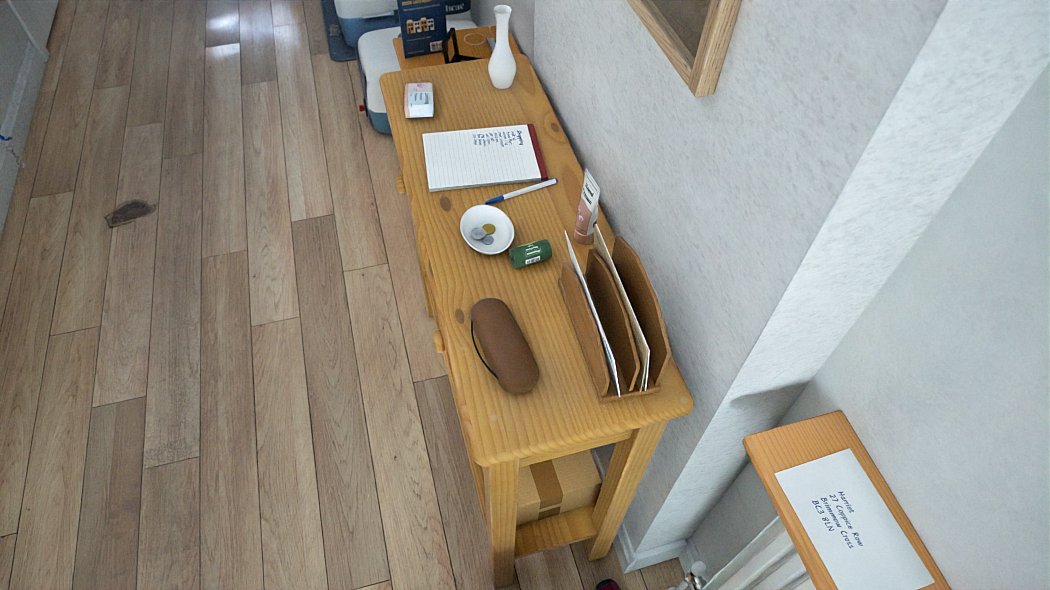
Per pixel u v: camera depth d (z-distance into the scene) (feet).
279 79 8.608
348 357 6.115
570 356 3.122
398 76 4.392
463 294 3.321
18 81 7.920
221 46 9.022
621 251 3.126
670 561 5.104
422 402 5.862
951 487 2.291
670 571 5.059
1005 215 1.878
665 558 5.023
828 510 2.540
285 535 5.130
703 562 4.763
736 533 4.113
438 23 6.287
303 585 4.915
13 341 6.099
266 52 8.965
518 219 3.642
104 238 6.891
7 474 5.338
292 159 7.696
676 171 2.867
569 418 2.928
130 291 6.487
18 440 5.518
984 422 2.098
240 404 5.793
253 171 7.558
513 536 3.990
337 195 7.365
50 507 5.190
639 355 2.830
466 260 3.455
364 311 6.432
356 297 6.530
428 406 5.840
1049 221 1.752
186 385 5.887
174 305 6.404
